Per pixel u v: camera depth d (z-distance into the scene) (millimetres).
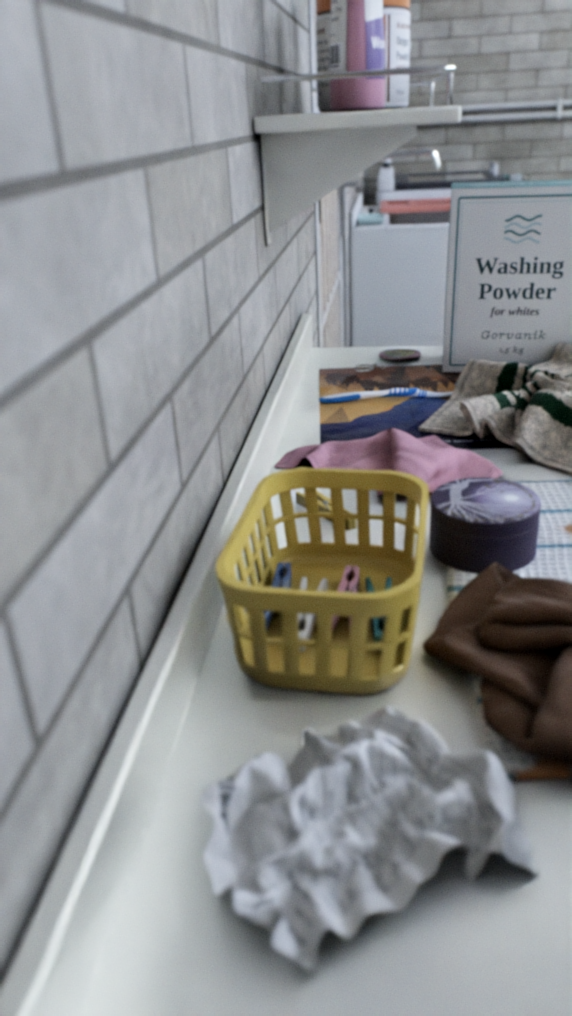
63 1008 290
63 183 320
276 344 913
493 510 577
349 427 866
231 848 375
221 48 606
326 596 432
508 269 955
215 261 594
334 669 489
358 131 773
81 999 307
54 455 314
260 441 713
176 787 413
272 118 734
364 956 326
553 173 3324
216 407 604
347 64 747
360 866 359
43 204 302
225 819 384
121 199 388
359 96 756
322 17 864
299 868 359
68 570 330
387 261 2380
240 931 338
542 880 353
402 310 2439
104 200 365
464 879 356
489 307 978
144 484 430
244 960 327
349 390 981
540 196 914
